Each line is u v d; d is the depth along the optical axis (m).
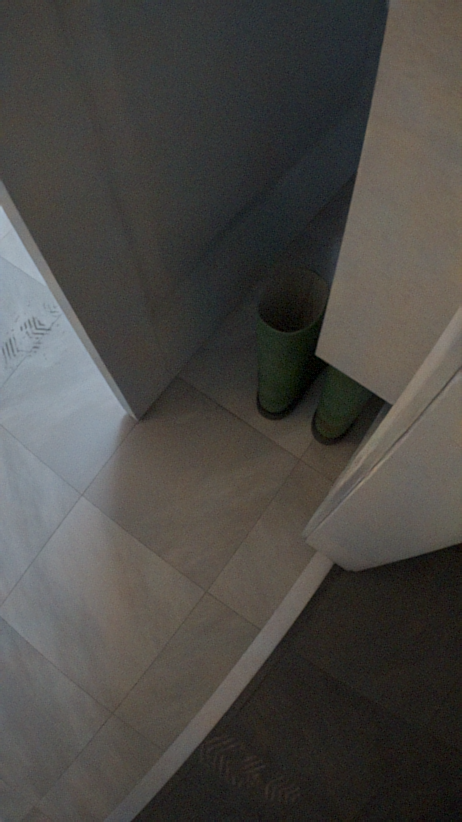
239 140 0.731
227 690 0.897
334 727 0.865
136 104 0.508
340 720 0.869
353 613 0.937
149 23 0.432
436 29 0.204
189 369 1.110
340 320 0.520
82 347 1.138
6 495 1.038
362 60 0.879
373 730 0.857
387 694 0.879
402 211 0.342
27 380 1.119
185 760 0.853
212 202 0.789
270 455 1.044
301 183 1.022
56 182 0.487
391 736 0.849
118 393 0.948
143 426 1.074
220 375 1.102
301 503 1.011
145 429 1.072
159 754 0.860
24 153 0.425
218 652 0.925
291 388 0.946
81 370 1.121
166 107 0.551
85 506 1.025
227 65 0.582
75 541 1.003
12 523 1.018
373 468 0.457
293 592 0.953
